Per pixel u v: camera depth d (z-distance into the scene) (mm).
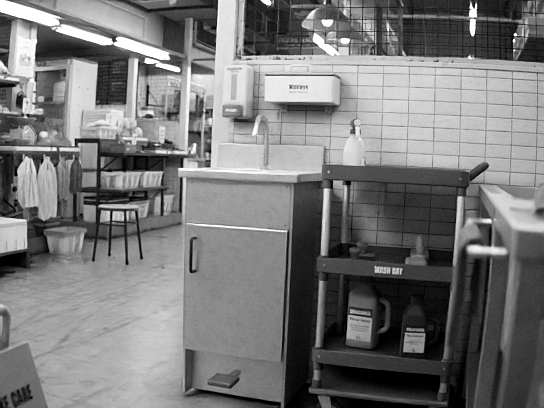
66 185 5165
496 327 1240
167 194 8003
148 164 7284
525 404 693
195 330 2208
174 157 7480
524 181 2164
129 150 6306
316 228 2422
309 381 2464
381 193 2336
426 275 1893
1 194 5007
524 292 689
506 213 848
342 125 2368
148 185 6884
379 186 2337
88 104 7336
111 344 2840
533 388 879
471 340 2168
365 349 2145
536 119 2136
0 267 4453
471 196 2230
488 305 1244
